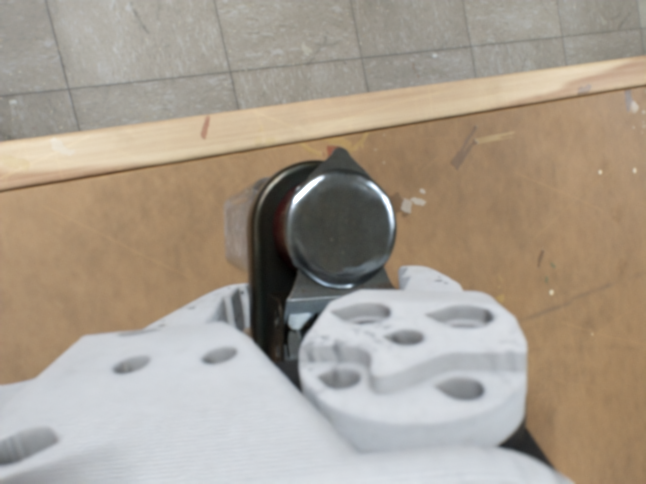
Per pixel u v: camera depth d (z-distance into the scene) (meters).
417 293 0.057
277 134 0.193
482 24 1.132
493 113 0.230
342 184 0.098
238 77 0.935
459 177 0.224
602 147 0.255
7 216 0.162
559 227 0.246
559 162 0.245
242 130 0.188
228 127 0.186
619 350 0.264
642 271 0.269
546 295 0.245
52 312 0.167
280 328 0.097
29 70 0.812
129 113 0.869
